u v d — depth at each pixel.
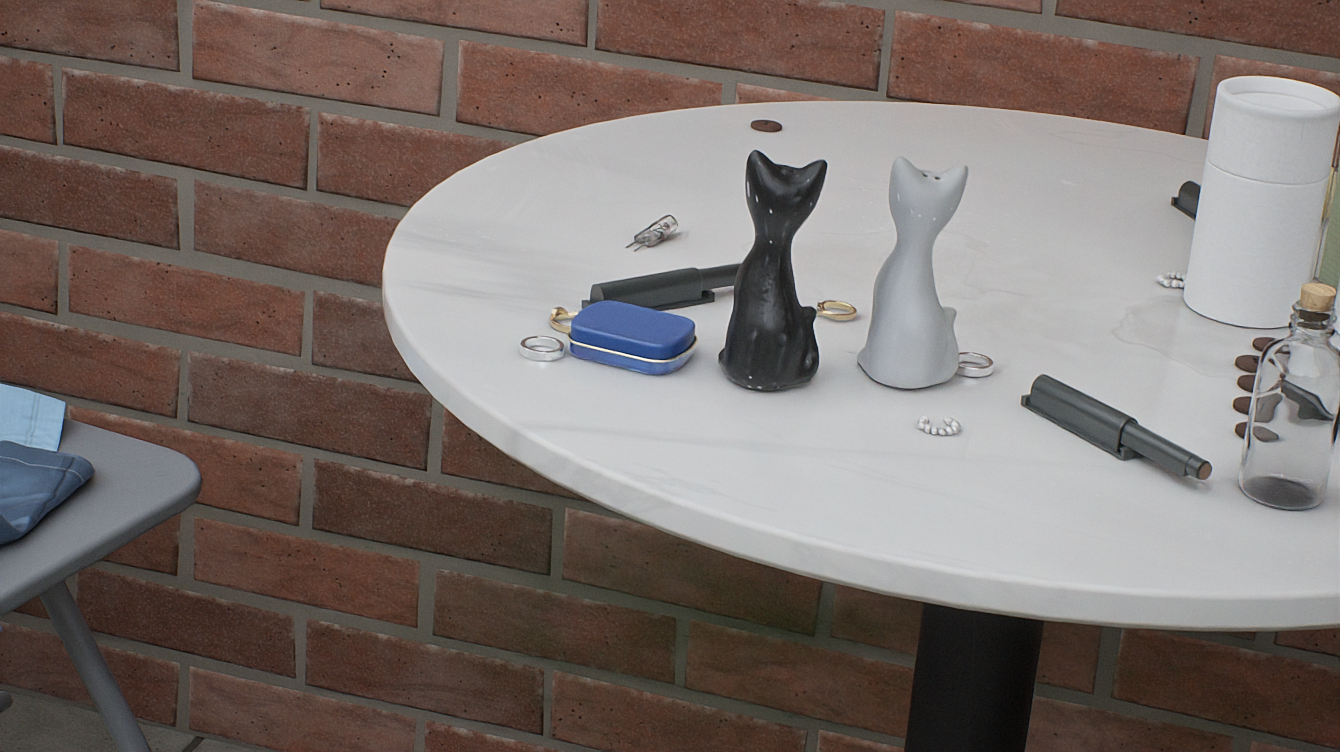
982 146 1.628
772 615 2.035
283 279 2.068
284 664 2.202
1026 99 1.826
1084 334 1.336
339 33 1.971
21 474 1.651
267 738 2.235
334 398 2.090
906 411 1.224
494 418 1.187
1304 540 1.124
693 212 1.468
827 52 1.859
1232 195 1.341
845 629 2.023
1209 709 1.952
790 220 1.208
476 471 2.074
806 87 1.876
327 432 2.104
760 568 2.027
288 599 2.177
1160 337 1.340
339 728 2.209
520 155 1.540
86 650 1.860
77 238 2.113
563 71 1.927
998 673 1.443
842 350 1.290
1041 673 1.986
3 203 2.120
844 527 1.102
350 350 2.069
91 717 2.277
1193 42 1.779
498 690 2.143
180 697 2.251
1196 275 1.373
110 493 1.672
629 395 1.217
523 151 1.548
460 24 1.938
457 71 1.956
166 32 2.017
